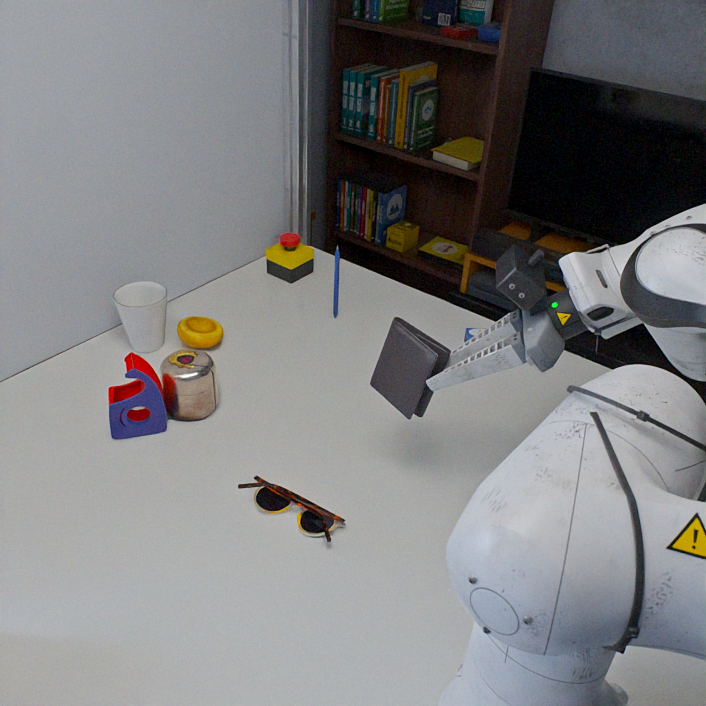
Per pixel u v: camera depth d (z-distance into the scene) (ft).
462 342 4.035
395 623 2.516
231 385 3.614
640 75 6.174
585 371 3.850
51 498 2.932
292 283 4.517
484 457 3.249
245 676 2.328
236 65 3.980
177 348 3.865
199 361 3.302
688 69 5.919
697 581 1.248
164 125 3.749
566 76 5.900
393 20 6.854
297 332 4.048
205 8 3.669
